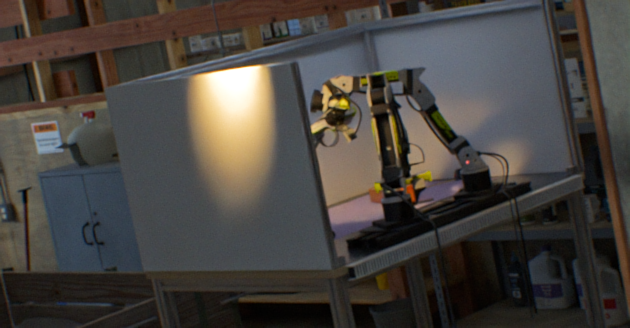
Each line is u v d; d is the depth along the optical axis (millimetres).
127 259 8864
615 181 3451
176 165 5318
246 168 5089
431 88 6186
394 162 5300
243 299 8288
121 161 5511
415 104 6259
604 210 6969
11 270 7529
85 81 12303
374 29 6315
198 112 5183
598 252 7123
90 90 12331
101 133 9066
